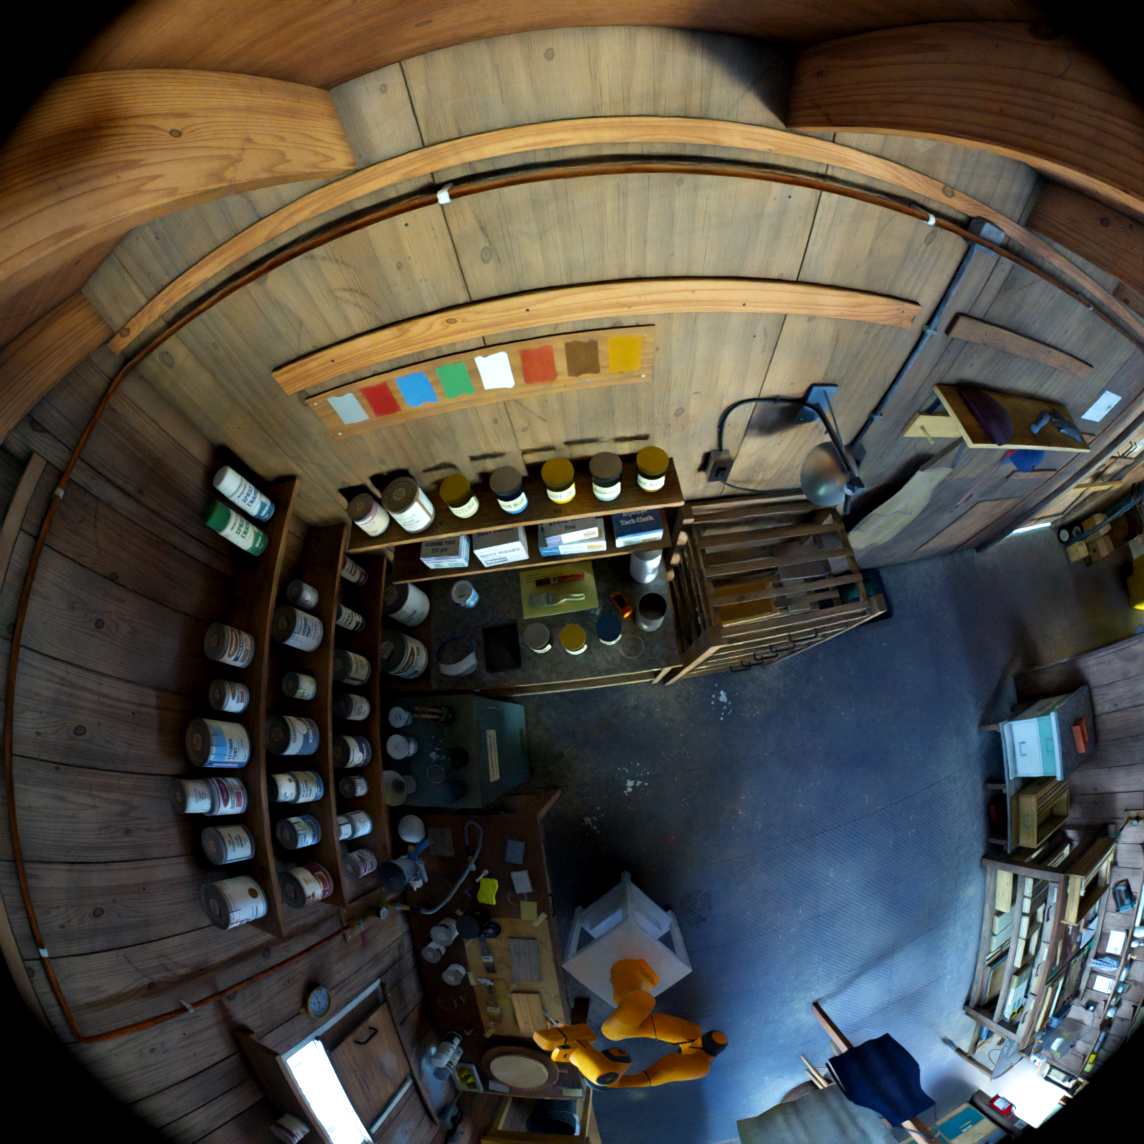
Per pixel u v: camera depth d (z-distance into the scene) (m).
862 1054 0.630
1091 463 1.140
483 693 2.018
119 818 0.290
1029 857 1.138
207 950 0.314
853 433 1.032
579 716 2.240
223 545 0.769
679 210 0.470
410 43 0.163
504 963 1.036
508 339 0.687
